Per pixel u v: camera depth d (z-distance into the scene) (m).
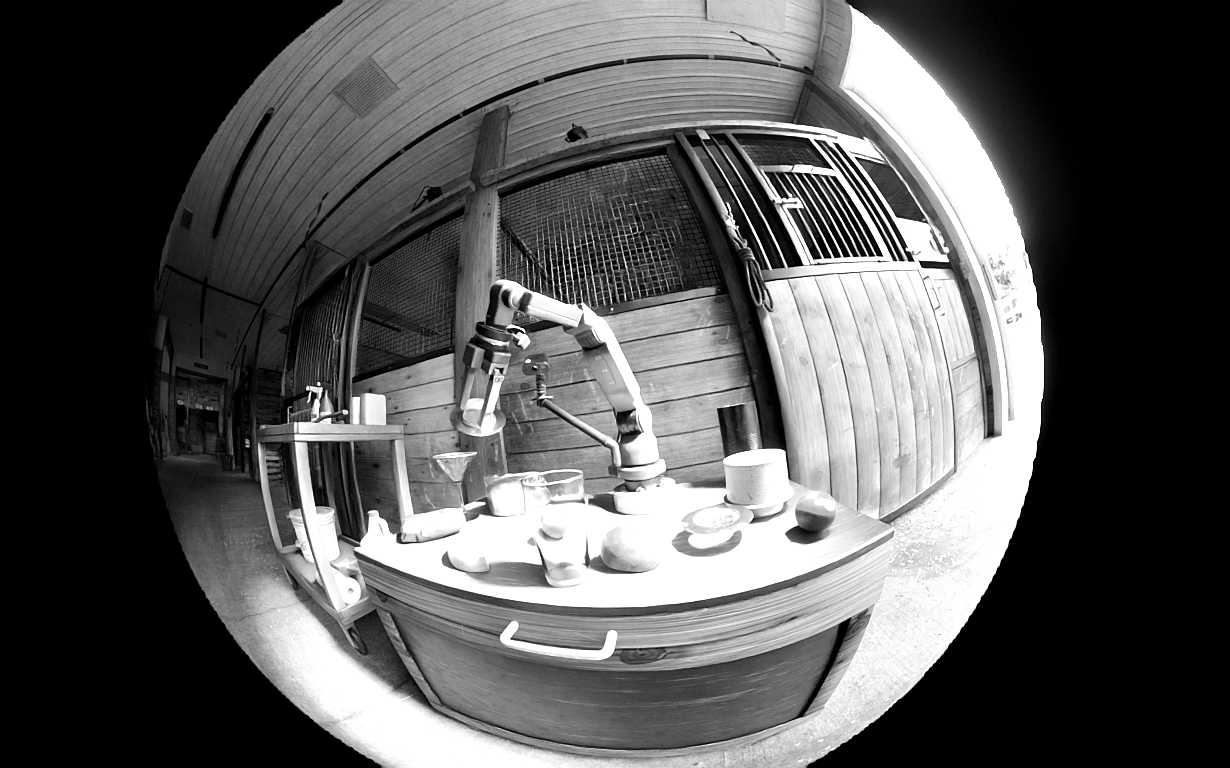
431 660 0.262
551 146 2.239
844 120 1.054
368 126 1.278
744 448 0.540
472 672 0.245
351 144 1.347
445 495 1.137
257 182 0.840
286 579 0.494
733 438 0.558
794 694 0.130
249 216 1.107
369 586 0.303
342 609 0.371
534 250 4.056
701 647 0.195
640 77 1.488
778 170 0.944
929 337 0.653
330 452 1.311
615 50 1.203
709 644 0.194
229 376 3.730
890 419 0.685
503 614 0.250
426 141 1.756
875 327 0.755
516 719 0.208
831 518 0.231
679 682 0.192
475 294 1.250
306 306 1.742
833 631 0.155
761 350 0.926
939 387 0.605
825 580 0.178
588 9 0.770
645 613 0.220
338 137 1.186
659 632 0.211
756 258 4.127
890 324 0.734
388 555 0.330
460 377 1.190
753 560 0.250
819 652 0.150
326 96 0.661
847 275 0.814
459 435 1.145
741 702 0.155
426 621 0.269
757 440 0.541
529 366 0.852
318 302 1.710
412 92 1.170
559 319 0.453
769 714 0.125
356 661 0.285
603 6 0.741
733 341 0.975
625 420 0.586
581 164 1.290
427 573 0.293
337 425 0.611
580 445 1.040
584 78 1.487
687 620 0.208
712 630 0.198
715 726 0.145
